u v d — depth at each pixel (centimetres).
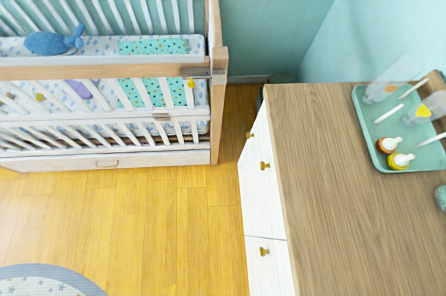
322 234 50.5
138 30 117.0
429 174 56.6
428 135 59.8
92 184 138.4
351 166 56.7
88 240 126.9
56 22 114.6
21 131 95.9
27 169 129.9
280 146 58.0
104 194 136.4
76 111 78.4
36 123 82.7
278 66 155.3
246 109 161.5
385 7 81.5
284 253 57.5
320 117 61.6
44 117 79.0
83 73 59.1
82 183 138.4
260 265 86.0
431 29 65.6
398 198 54.1
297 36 131.7
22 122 81.4
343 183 55.0
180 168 143.9
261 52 142.1
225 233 130.6
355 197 53.8
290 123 60.6
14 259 122.3
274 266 67.1
